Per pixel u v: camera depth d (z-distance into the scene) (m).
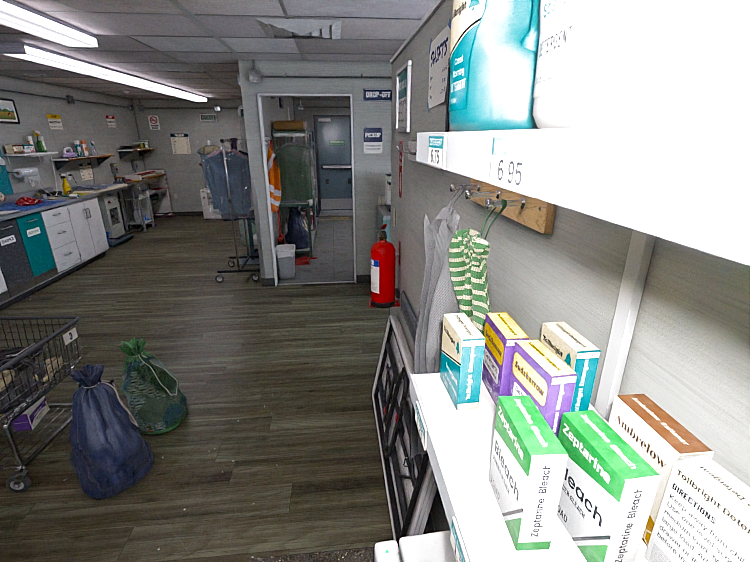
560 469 0.342
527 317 0.792
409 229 2.034
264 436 2.393
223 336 3.586
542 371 0.462
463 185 0.960
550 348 0.556
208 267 5.464
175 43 3.251
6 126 4.949
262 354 3.288
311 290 4.637
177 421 2.478
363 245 4.714
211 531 1.820
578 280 0.619
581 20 0.213
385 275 2.342
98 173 6.843
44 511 1.921
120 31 2.877
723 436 0.392
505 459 0.395
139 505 1.950
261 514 1.901
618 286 0.531
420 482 1.574
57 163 5.794
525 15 0.358
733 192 0.111
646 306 0.484
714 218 0.117
